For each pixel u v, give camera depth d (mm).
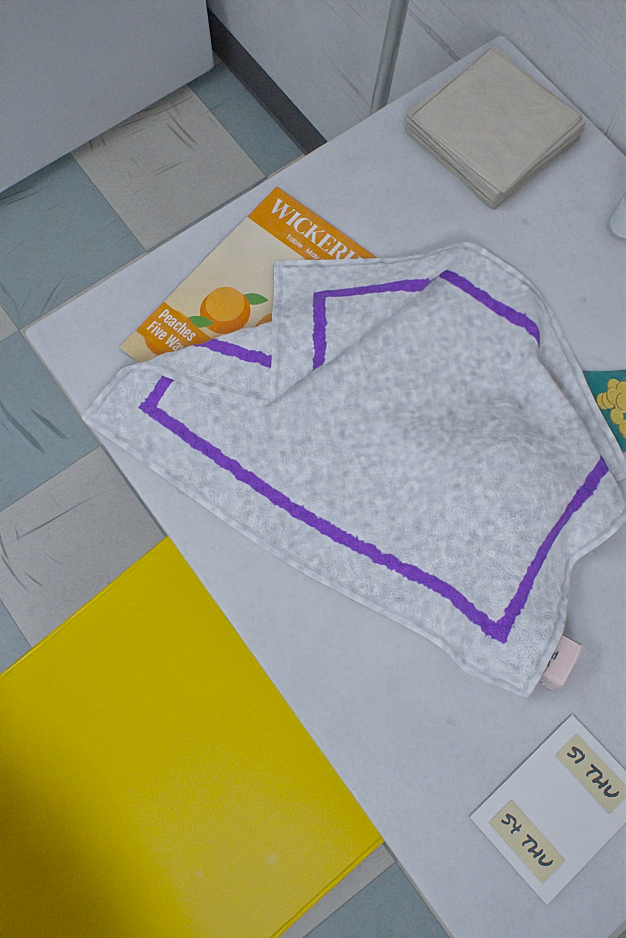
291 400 991
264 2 1741
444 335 1022
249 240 1059
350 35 1545
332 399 996
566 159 1101
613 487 929
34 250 1905
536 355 983
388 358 1013
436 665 911
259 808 1135
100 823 1136
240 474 969
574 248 1062
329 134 1844
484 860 854
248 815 1134
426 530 933
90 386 1006
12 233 1918
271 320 1026
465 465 914
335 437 983
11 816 1105
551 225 1072
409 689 903
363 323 999
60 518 1722
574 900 844
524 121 1083
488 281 1044
